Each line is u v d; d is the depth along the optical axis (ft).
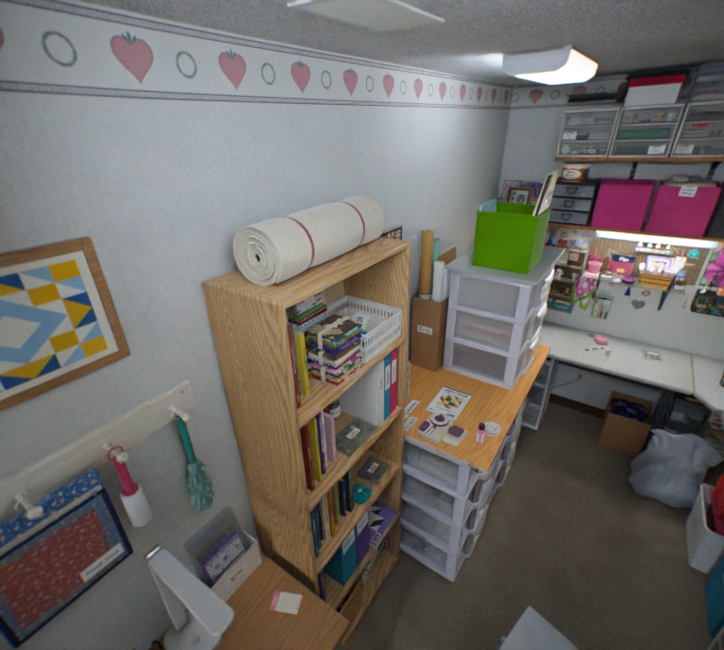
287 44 3.614
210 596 3.201
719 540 6.599
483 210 6.096
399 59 4.686
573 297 9.311
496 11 2.777
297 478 3.828
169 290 3.266
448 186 7.257
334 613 4.221
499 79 7.455
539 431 10.125
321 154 4.329
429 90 5.853
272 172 3.837
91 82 2.498
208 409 3.924
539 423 10.047
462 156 7.438
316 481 4.370
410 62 4.948
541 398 9.916
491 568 7.088
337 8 2.488
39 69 2.294
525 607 6.529
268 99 3.586
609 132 7.538
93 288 2.752
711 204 6.979
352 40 3.545
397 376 5.282
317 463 4.228
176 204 3.132
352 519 5.165
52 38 2.309
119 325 2.947
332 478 4.401
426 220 6.860
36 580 2.821
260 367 3.421
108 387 3.056
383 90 4.944
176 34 2.829
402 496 6.604
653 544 7.445
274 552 4.919
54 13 2.293
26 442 2.705
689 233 7.292
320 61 3.981
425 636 6.198
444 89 6.218
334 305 5.019
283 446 3.737
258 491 4.473
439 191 6.998
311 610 4.253
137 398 3.274
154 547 3.578
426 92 5.797
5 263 2.331
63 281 2.596
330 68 4.116
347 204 3.935
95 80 2.512
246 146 3.524
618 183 8.261
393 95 5.144
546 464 9.160
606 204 7.813
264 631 4.097
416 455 6.335
